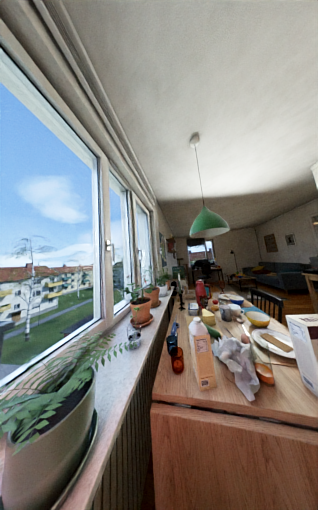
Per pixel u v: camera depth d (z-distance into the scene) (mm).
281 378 425
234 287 3968
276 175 1719
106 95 696
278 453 314
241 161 1390
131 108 825
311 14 590
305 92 851
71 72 527
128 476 450
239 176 1653
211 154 1252
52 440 191
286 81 784
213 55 653
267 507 310
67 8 516
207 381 413
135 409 536
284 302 2495
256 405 358
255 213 3290
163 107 836
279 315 907
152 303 935
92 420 275
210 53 646
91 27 553
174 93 774
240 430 334
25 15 388
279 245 3856
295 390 388
